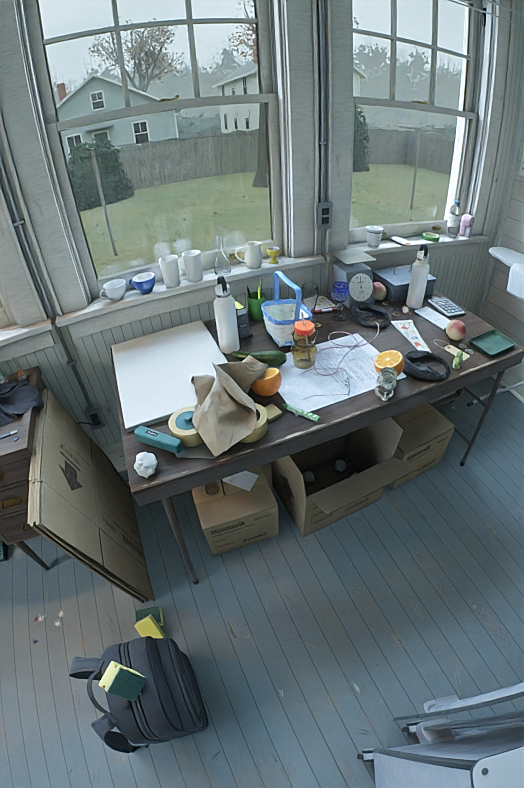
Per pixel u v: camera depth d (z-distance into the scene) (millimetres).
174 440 956
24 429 1057
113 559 1173
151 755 916
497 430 1922
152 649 892
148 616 1242
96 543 1109
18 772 801
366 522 1583
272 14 926
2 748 857
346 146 1269
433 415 1671
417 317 1459
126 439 1033
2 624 1242
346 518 1608
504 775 304
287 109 1123
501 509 1547
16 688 1047
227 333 1261
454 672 1059
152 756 914
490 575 1319
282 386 1167
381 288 1527
